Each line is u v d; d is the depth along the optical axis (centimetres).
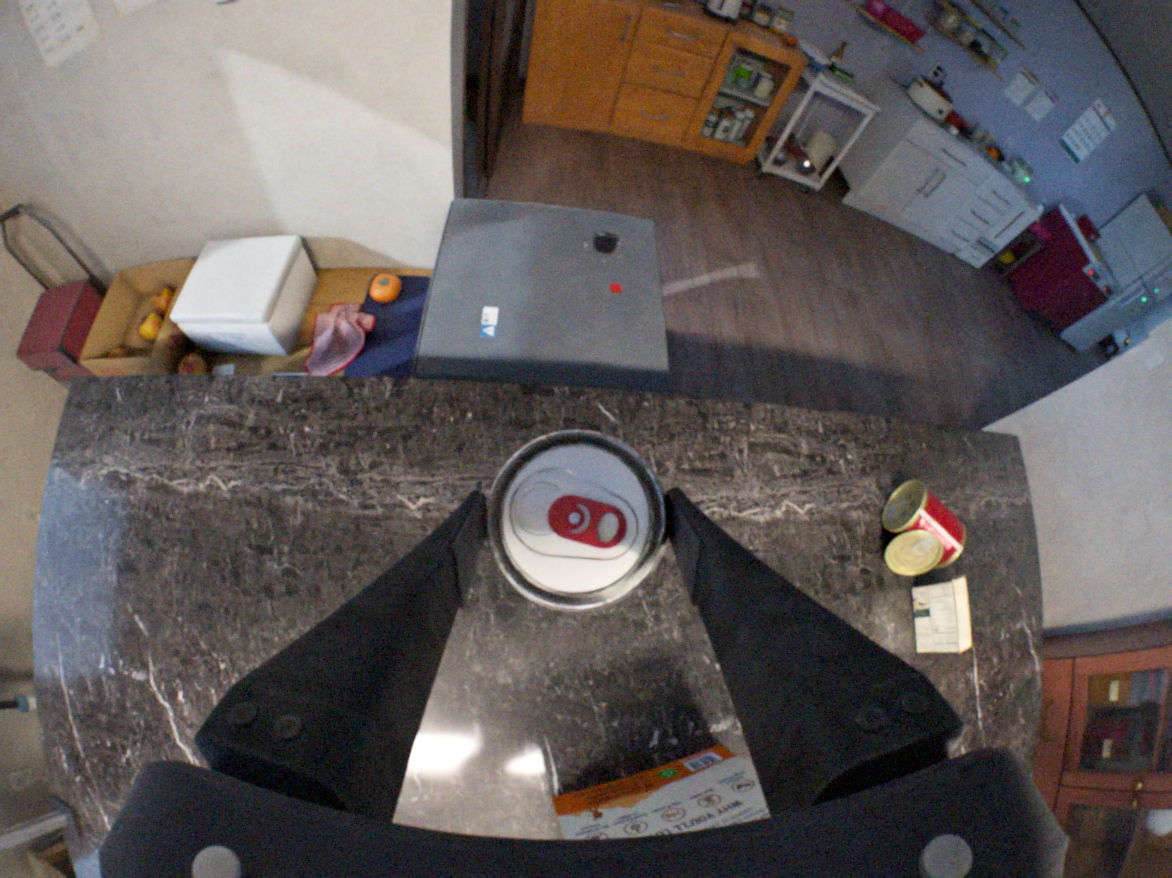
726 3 133.2
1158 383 63.1
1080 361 277.5
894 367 189.7
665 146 213.1
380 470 48.5
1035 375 231.7
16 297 57.7
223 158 64.4
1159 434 63.3
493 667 43.8
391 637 6.8
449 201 88.3
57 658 28.9
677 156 211.4
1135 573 68.0
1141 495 70.3
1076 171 160.3
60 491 36.8
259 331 83.2
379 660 6.2
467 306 74.7
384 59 53.6
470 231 80.4
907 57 149.7
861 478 59.4
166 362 79.3
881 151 187.5
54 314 66.2
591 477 13.6
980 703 50.4
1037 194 200.9
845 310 194.8
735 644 7.8
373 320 99.7
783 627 6.8
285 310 87.7
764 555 52.9
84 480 38.6
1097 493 91.3
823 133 217.5
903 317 205.0
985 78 137.7
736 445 57.2
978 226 209.8
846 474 59.0
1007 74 126.2
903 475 61.2
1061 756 59.1
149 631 35.7
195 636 37.4
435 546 10.2
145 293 89.4
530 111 188.6
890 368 188.7
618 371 75.4
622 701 44.7
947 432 66.7
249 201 78.0
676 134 200.1
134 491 40.6
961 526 50.4
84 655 31.0
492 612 45.8
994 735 48.5
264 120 59.1
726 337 173.5
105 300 74.3
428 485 49.0
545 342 74.9
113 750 27.7
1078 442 102.1
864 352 187.9
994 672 52.7
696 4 147.7
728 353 171.0
